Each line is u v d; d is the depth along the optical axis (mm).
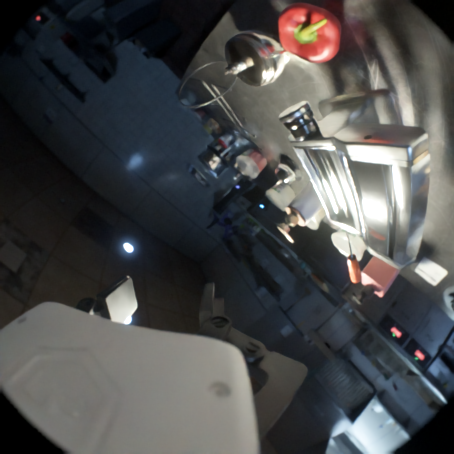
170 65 1934
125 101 1958
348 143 116
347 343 1377
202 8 674
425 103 70
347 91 163
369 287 295
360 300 297
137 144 2403
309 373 1472
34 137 1316
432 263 182
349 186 180
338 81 161
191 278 3209
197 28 971
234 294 3058
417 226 102
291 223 420
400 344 672
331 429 524
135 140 2356
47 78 966
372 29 52
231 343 64
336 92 181
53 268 903
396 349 668
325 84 184
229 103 474
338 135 133
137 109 2118
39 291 646
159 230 3313
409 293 875
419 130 58
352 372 1087
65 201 1546
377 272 286
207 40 250
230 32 197
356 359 1244
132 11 581
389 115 129
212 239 4005
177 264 3207
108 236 1992
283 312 2309
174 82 2133
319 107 231
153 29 948
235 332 72
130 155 2433
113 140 2182
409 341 621
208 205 3544
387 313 939
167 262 2934
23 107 922
